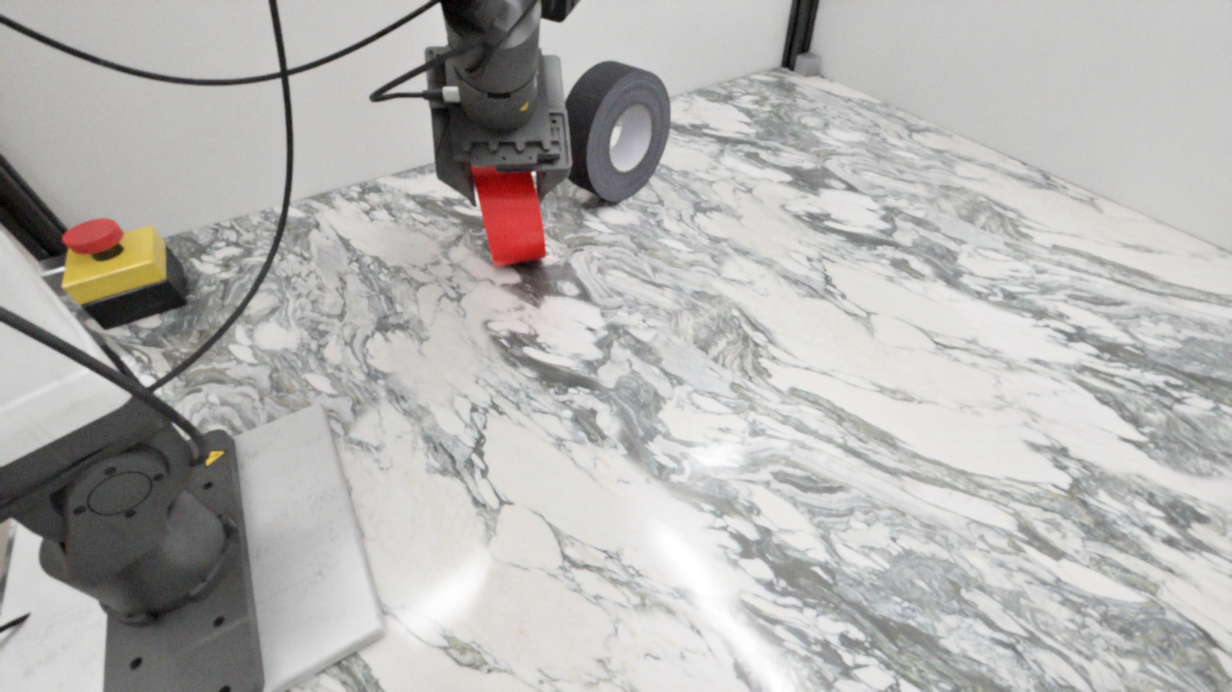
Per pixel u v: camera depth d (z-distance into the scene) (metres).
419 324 0.507
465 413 0.435
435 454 0.409
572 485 0.389
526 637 0.321
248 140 0.597
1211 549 0.348
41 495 0.229
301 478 0.384
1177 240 0.570
